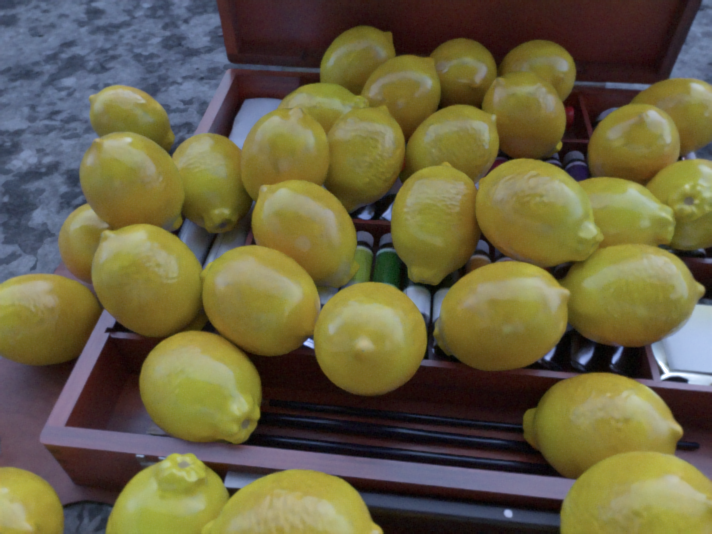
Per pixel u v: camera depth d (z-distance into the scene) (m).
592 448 0.297
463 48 0.492
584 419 0.302
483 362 0.328
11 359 0.377
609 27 0.531
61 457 0.325
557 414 0.314
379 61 0.511
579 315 0.344
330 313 0.303
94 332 0.364
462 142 0.416
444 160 0.420
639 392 0.303
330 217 0.363
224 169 0.413
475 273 0.334
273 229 0.360
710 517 0.226
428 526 0.305
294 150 0.386
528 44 0.495
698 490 0.232
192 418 0.306
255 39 0.579
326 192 0.375
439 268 0.379
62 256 0.417
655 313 0.323
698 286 0.336
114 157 0.362
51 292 0.377
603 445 0.295
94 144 0.364
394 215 0.387
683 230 0.379
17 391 0.394
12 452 0.365
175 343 0.325
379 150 0.413
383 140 0.414
